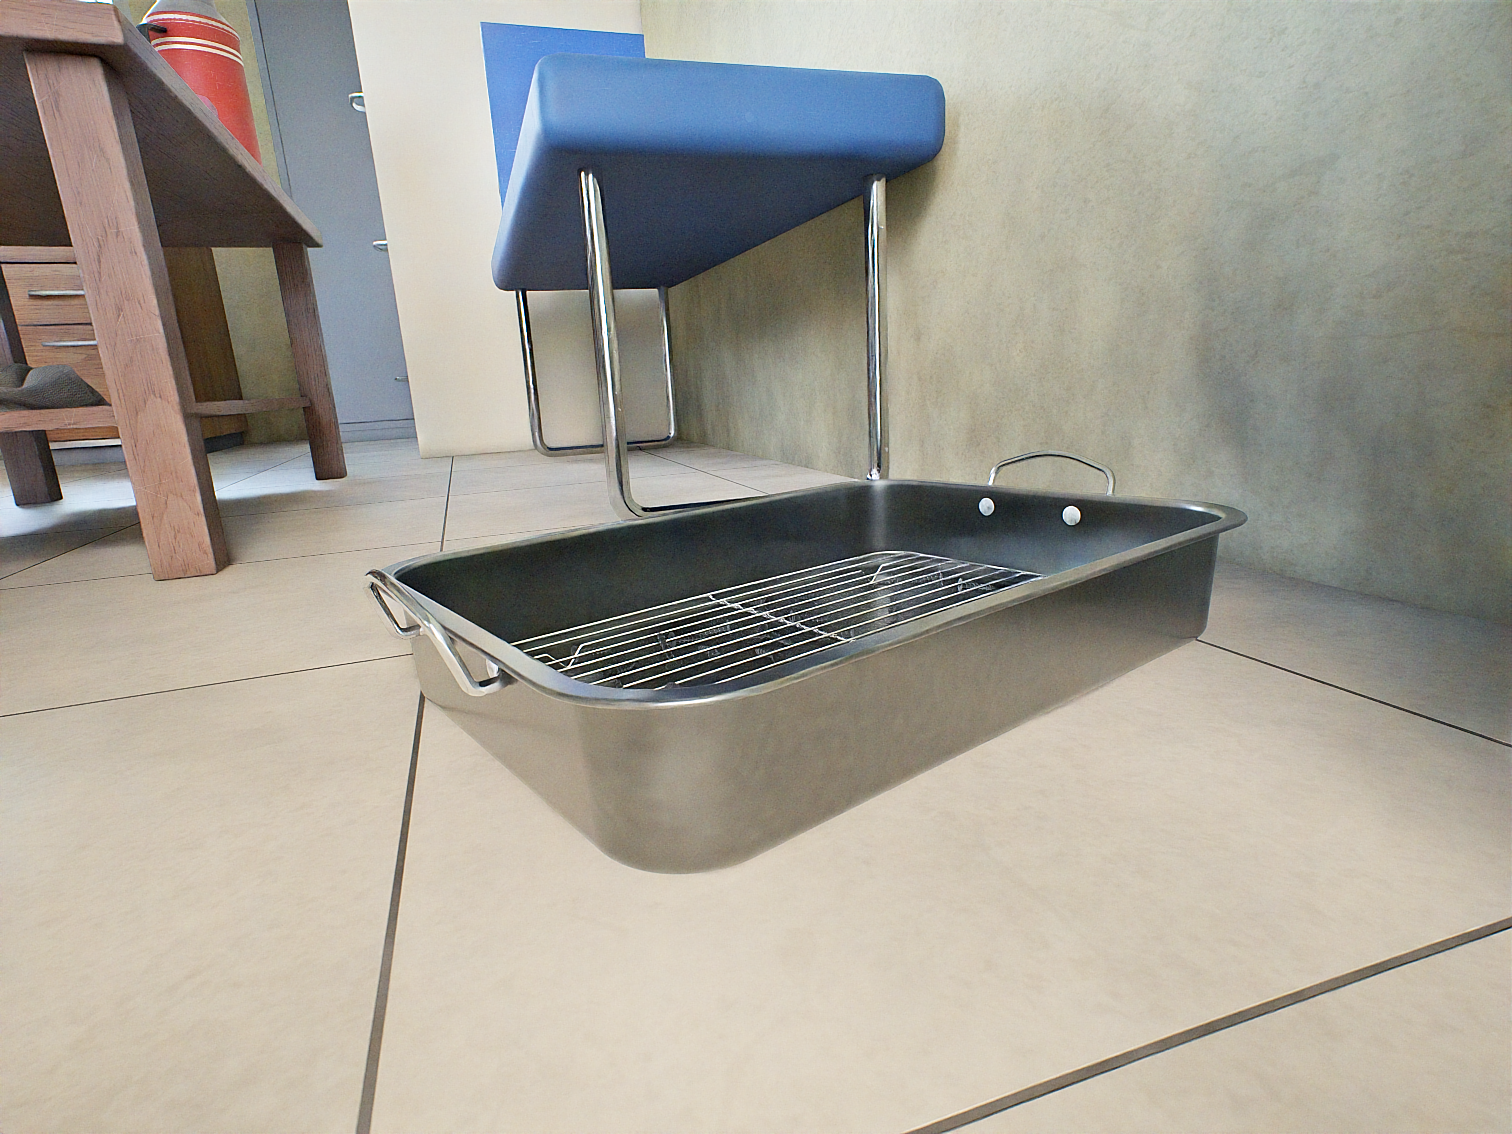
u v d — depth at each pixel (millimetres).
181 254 2583
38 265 2286
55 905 275
